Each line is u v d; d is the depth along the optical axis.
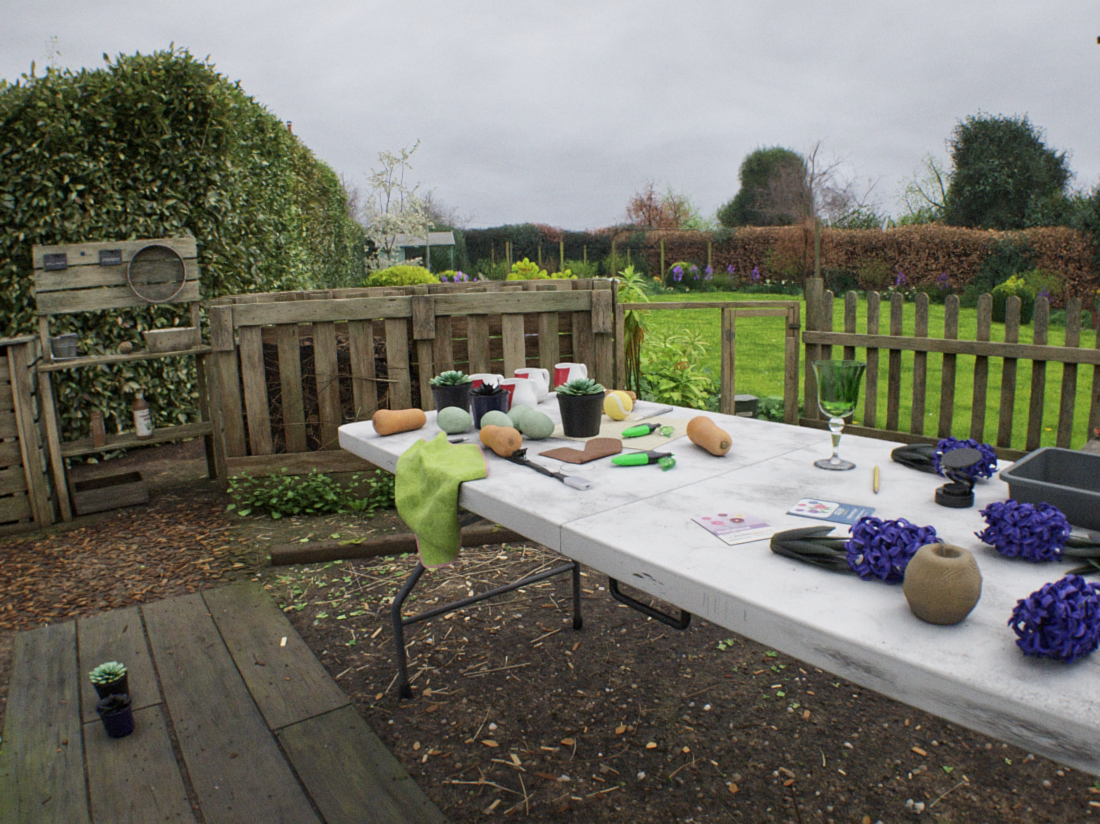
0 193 3.715
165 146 4.597
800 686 1.691
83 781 1.279
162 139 4.681
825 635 0.599
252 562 2.623
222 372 3.155
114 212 4.285
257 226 6.383
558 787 1.368
